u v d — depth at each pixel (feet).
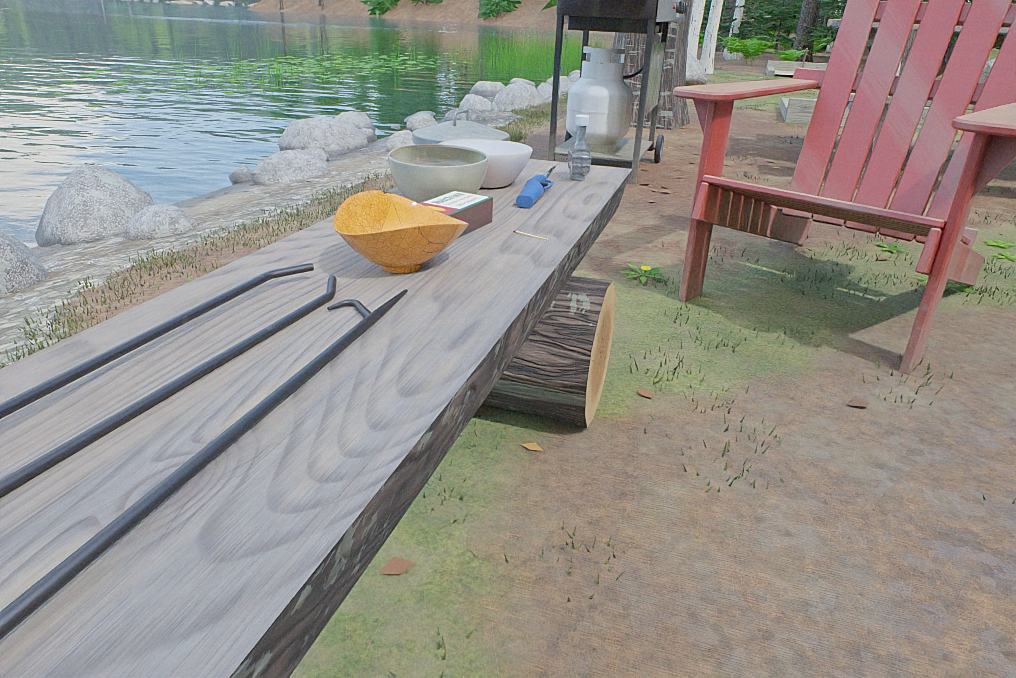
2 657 0.992
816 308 6.117
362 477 1.405
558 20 9.841
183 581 1.135
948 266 4.783
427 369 1.839
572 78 37.279
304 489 1.363
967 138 5.870
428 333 2.044
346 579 1.416
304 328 2.042
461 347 1.967
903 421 4.405
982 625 2.910
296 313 2.075
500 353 2.170
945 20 6.044
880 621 2.909
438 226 2.337
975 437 4.264
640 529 3.375
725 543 3.308
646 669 2.649
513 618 2.848
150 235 9.293
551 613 2.879
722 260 7.249
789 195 5.169
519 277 2.509
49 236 10.063
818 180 6.587
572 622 2.841
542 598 2.952
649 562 3.172
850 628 2.869
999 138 4.373
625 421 4.276
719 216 5.930
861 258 7.501
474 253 2.739
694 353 5.191
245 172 14.447
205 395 1.673
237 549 1.206
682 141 14.336
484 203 3.050
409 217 2.656
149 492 1.272
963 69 5.930
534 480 3.698
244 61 43.918
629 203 9.337
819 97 6.645
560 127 15.470
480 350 1.954
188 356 1.853
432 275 2.493
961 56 5.947
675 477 3.771
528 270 2.582
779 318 5.875
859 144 6.390
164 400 1.645
